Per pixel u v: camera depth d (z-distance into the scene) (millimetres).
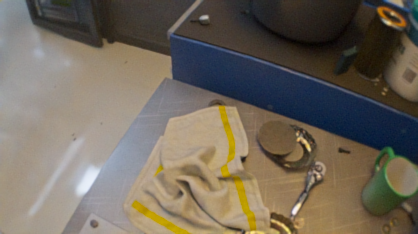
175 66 671
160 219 461
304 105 607
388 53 490
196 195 454
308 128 594
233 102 626
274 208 485
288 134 557
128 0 1930
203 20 614
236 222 441
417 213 475
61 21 2026
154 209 471
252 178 505
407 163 443
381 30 466
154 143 553
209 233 450
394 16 468
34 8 2146
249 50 580
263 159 544
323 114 603
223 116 595
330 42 622
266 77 591
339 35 592
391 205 430
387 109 517
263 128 563
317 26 544
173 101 619
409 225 460
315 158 550
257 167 534
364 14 732
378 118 544
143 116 591
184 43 606
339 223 469
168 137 553
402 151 579
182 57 640
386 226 459
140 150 542
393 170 474
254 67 584
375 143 599
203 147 513
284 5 527
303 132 573
